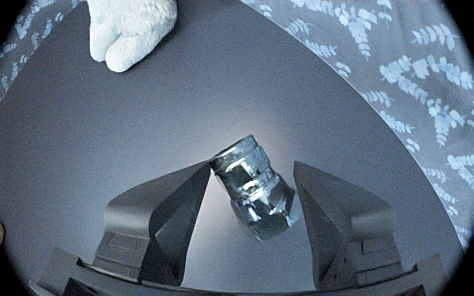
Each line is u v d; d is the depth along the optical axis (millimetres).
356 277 56
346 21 222
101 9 240
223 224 275
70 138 316
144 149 303
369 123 291
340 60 287
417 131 238
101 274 58
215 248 268
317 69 314
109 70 339
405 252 243
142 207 76
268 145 293
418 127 232
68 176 302
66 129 321
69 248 274
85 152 308
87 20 384
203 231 274
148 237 72
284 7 291
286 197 126
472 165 159
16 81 375
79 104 329
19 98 357
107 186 294
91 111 324
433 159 234
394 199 264
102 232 279
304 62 318
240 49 329
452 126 171
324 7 232
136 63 337
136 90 325
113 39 293
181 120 308
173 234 107
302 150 289
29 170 310
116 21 259
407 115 240
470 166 163
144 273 64
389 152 280
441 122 187
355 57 257
